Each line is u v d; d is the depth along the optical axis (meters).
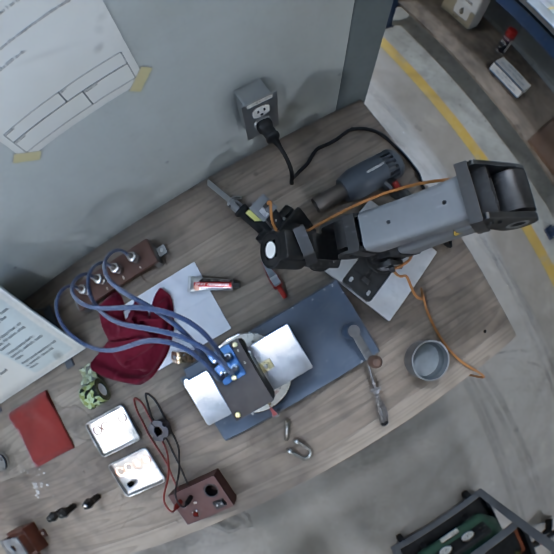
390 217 0.501
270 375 0.640
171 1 0.355
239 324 0.775
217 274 0.794
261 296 0.783
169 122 0.579
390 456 1.538
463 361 0.740
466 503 1.318
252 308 0.779
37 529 0.690
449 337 0.751
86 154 0.525
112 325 0.762
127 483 0.703
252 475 0.718
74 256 0.787
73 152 0.502
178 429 0.741
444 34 1.676
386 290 0.764
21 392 0.764
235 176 0.831
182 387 0.756
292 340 0.649
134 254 0.735
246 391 0.535
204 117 0.620
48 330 0.679
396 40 1.921
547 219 1.695
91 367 0.745
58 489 0.718
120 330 0.749
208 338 0.451
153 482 0.716
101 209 0.692
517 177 0.406
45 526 0.698
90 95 0.422
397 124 1.813
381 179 0.754
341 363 0.724
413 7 1.719
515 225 0.438
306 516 1.502
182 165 0.726
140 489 0.713
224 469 0.722
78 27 0.314
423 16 1.704
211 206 0.821
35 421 0.744
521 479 1.465
